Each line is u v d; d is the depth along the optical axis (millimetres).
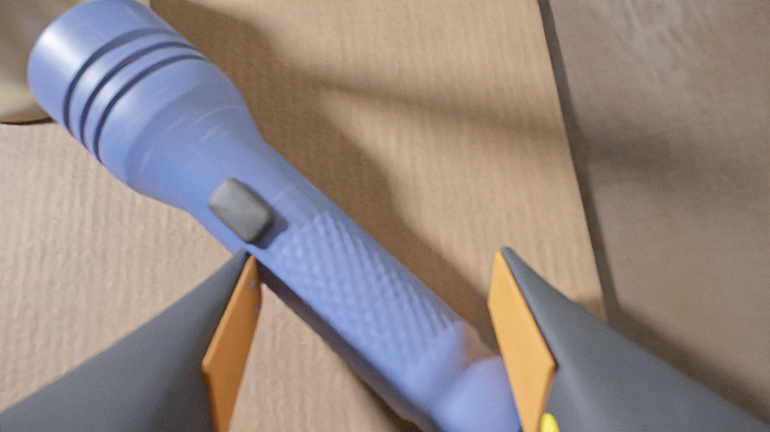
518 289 133
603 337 111
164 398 92
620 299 171
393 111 188
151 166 144
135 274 171
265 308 167
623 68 197
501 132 185
